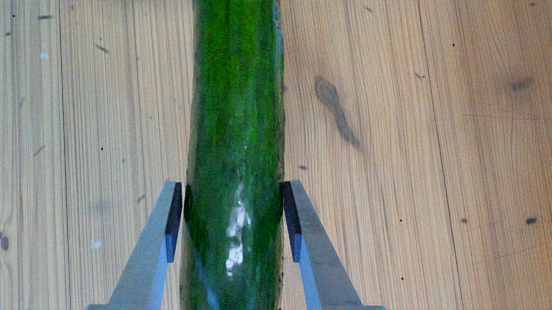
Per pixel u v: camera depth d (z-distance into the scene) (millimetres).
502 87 350
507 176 341
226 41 160
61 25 362
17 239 340
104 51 358
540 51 353
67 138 350
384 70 353
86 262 337
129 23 361
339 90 351
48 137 350
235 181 150
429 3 359
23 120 352
